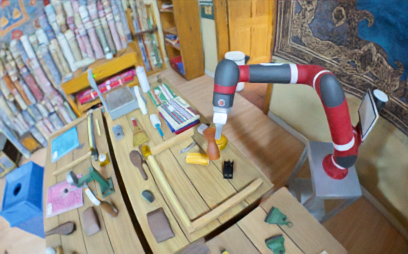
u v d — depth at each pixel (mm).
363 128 656
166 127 1243
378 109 576
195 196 858
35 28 1982
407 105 722
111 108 1312
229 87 630
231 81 620
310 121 1772
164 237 694
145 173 923
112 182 958
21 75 1864
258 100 2668
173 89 1594
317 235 590
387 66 785
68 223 716
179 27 2547
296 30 1358
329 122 604
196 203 830
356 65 1019
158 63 3668
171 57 3541
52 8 1776
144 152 1044
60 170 1011
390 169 1007
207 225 743
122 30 2431
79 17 2054
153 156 1067
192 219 770
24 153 2113
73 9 2023
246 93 2825
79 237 699
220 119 653
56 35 2005
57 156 1127
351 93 1153
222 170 955
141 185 924
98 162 1084
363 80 1002
